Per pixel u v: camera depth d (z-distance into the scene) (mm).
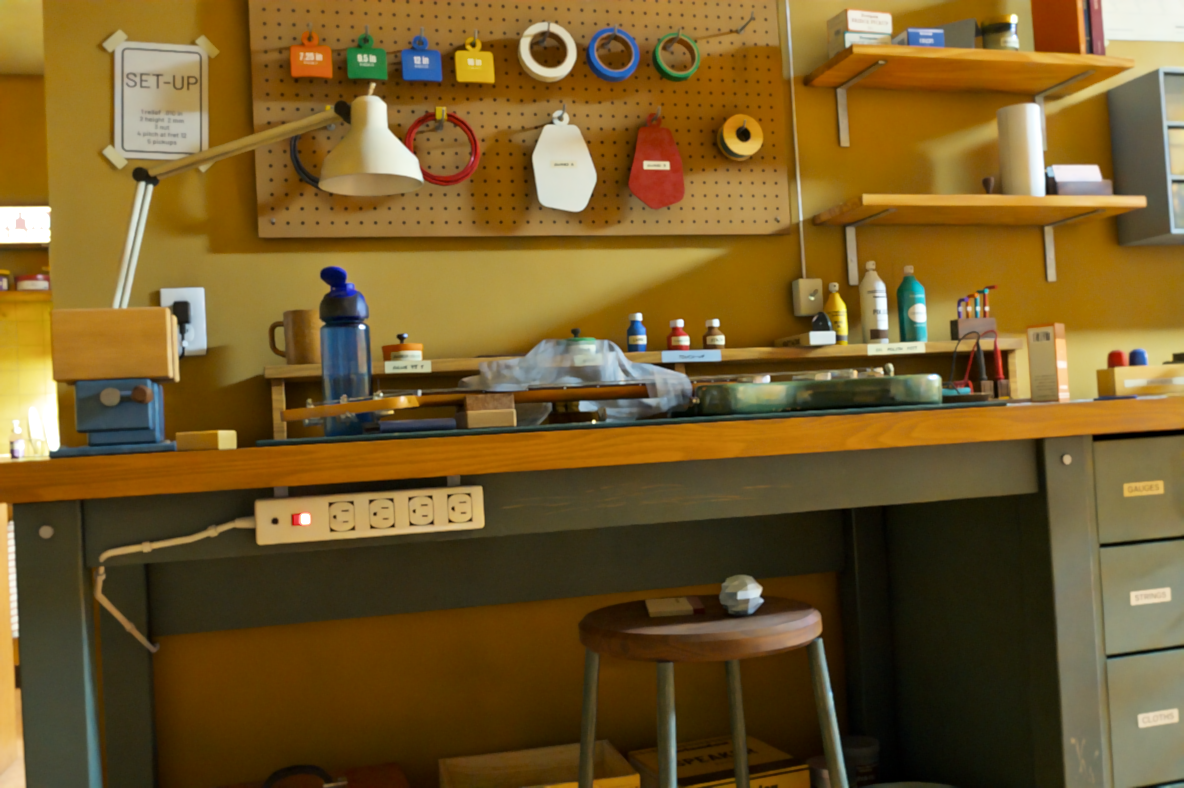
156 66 1911
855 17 2124
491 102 2046
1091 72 2227
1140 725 1615
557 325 2084
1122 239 2415
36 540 1232
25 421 4919
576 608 2071
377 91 1991
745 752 1689
